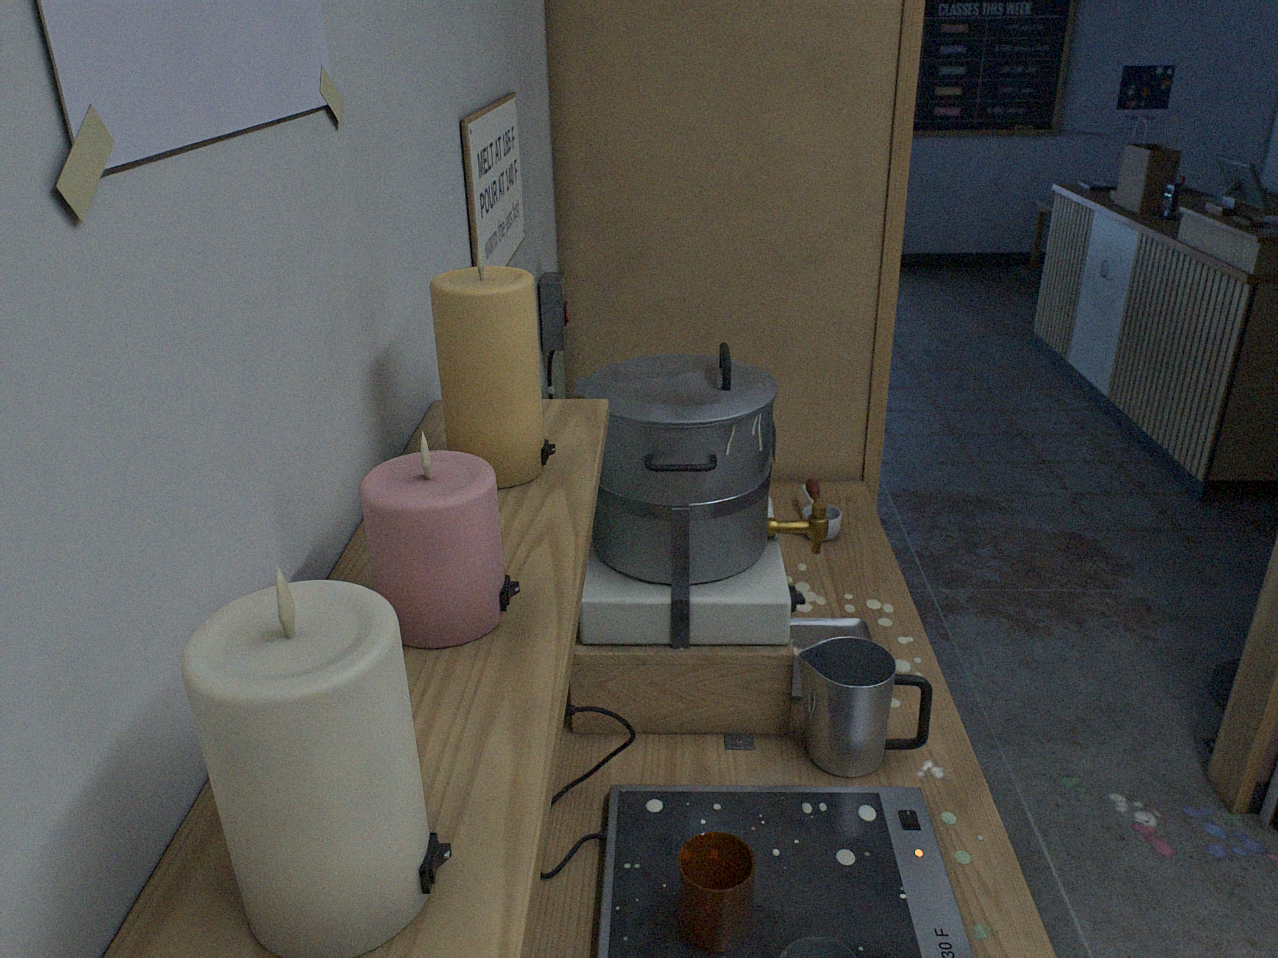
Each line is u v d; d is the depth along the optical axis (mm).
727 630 1303
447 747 475
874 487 2080
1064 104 6939
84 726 366
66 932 354
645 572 1314
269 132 537
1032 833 2370
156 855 417
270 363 538
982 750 2637
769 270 1896
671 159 1814
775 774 1287
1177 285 4041
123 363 393
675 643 1310
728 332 1952
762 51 1731
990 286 6904
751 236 1870
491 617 559
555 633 560
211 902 394
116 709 387
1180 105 6917
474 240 1067
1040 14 6683
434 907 390
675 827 1173
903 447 4438
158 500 420
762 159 1809
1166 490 4007
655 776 1287
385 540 524
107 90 376
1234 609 3220
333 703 324
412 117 834
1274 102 6888
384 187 753
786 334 1950
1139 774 2543
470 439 713
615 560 1339
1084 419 4697
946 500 3961
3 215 322
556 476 747
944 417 4749
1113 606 3250
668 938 1033
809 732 1296
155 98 411
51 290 347
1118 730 2698
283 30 547
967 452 4377
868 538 1848
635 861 1128
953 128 7015
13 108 327
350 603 365
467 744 477
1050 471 4187
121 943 377
